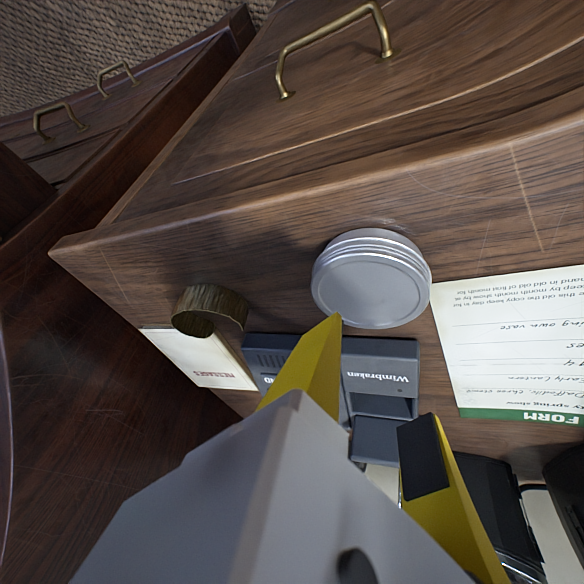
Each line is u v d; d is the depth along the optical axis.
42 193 0.382
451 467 0.122
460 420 0.375
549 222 0.179
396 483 0.546
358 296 0.213
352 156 0.224
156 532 0.052
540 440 0.369
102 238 0.269
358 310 0.224
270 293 0.273
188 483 0.056
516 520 0.399
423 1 0.354
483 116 0.195
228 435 0.063
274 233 0.223
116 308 0.343
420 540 0.058
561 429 0.341
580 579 0.442
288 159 0.259
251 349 0.306
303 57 0.429
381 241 0.189
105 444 0.392
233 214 0.218
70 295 0.372
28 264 0.341
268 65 0.479
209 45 0.662
